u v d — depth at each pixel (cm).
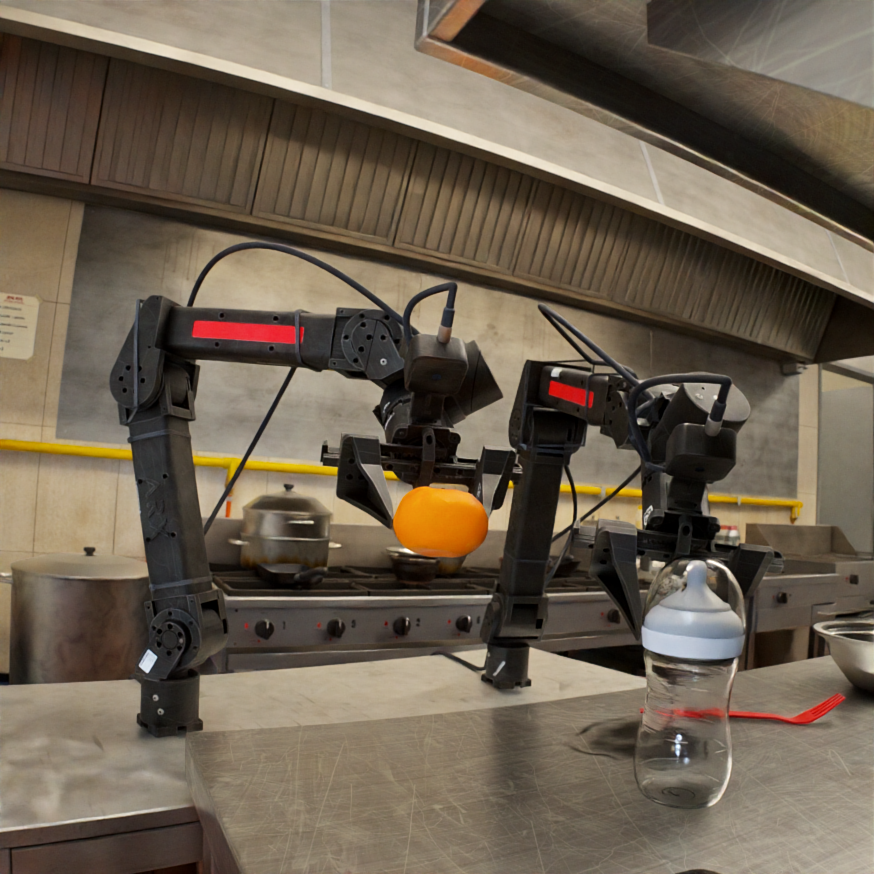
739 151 34.2
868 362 422.1
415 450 56.7
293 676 92.0
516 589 90.9
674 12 21.1
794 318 353.9
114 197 204.4
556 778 48.0
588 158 190.4
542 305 69.6
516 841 38.0
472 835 38.6
